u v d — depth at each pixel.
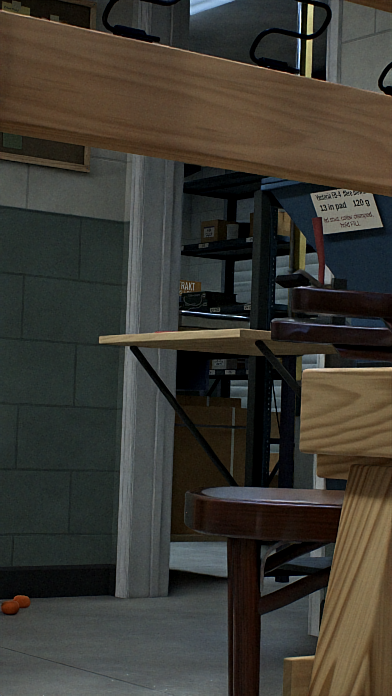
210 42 9.620
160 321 4.934
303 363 10.549
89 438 4.901
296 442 7.191
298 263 7.355
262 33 1.066
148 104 1.006
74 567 4.844
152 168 4.938
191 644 3.849
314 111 1.093
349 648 1.168
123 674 3.338
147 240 4.920
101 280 4.942
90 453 4.902
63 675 3.294
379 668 1.158
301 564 3.466
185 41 5.028
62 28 0.968
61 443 4.838
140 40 1.010
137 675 3.331
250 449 3.597
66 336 4.858
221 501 1.686
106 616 4.358
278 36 9.413
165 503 4.939
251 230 7.654
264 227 3.626
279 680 3.334
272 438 7.433
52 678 3.249
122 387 4.948
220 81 1.043
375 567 1.169
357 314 1.630
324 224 3.507
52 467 4.817
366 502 1.196
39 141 4.805
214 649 3.775
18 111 0.948
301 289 1.631
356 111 1.117
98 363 4.928
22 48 0.950
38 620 4.211
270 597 1.670
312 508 1.649
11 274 4.744
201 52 9.883
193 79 1.029
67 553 4.842
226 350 3.400
